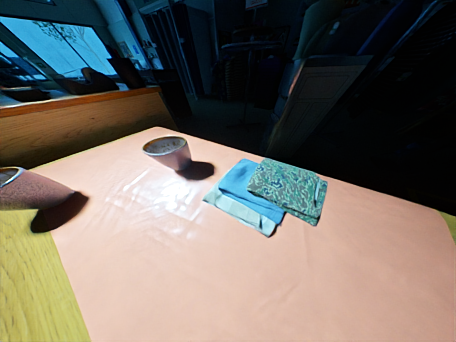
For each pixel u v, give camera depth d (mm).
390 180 1035
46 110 313
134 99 444
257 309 108
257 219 157
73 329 104
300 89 693
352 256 135
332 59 564
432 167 933
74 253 146
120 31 4265
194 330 101
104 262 139
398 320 101
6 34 3291
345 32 727
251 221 154
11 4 3148
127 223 172
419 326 98
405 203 180
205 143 342
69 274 132
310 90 693
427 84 720
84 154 323
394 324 100
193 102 3592
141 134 410
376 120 2053
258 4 938
